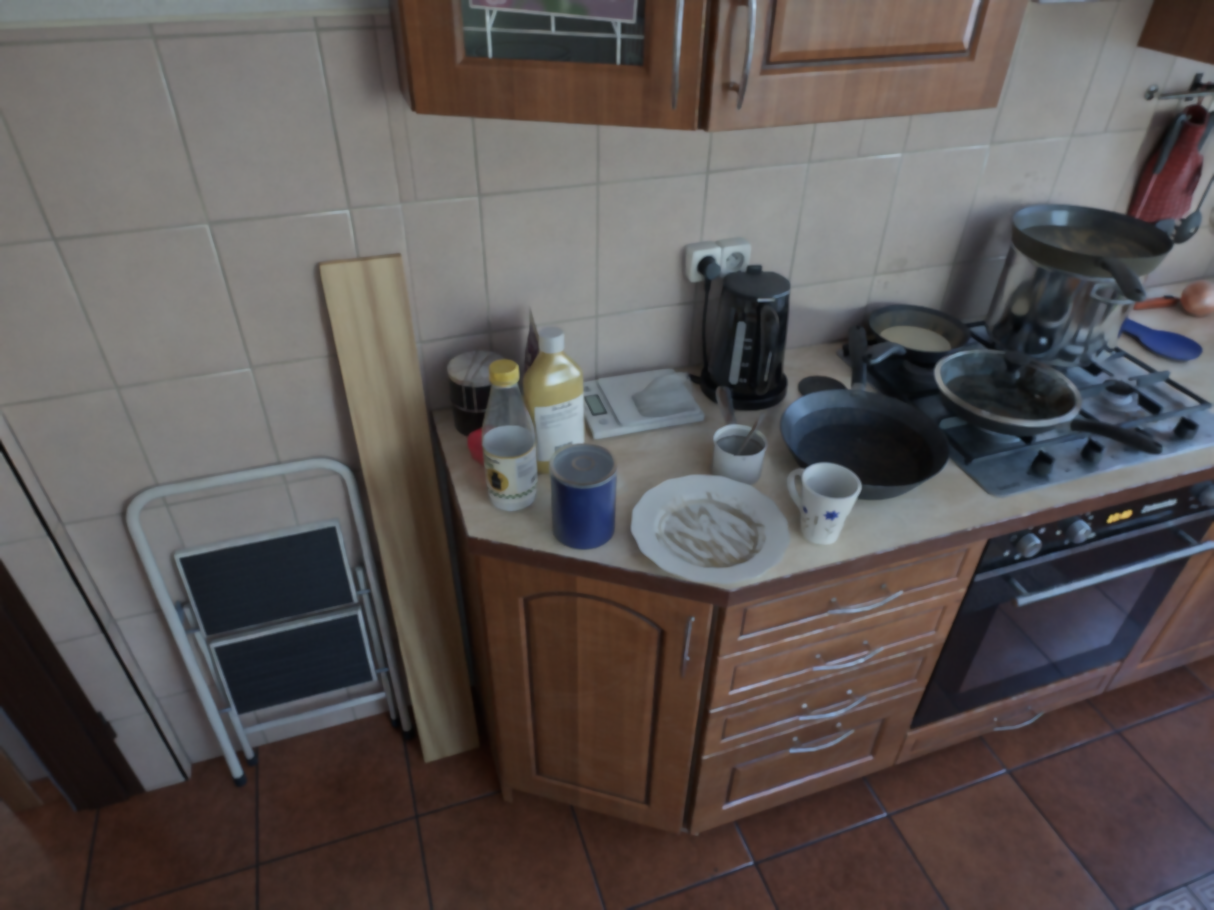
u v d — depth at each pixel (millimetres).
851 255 1633
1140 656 1884
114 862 1683
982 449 1443
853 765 1709
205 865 1682
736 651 1303
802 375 1644
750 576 1160
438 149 1245
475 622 1604
